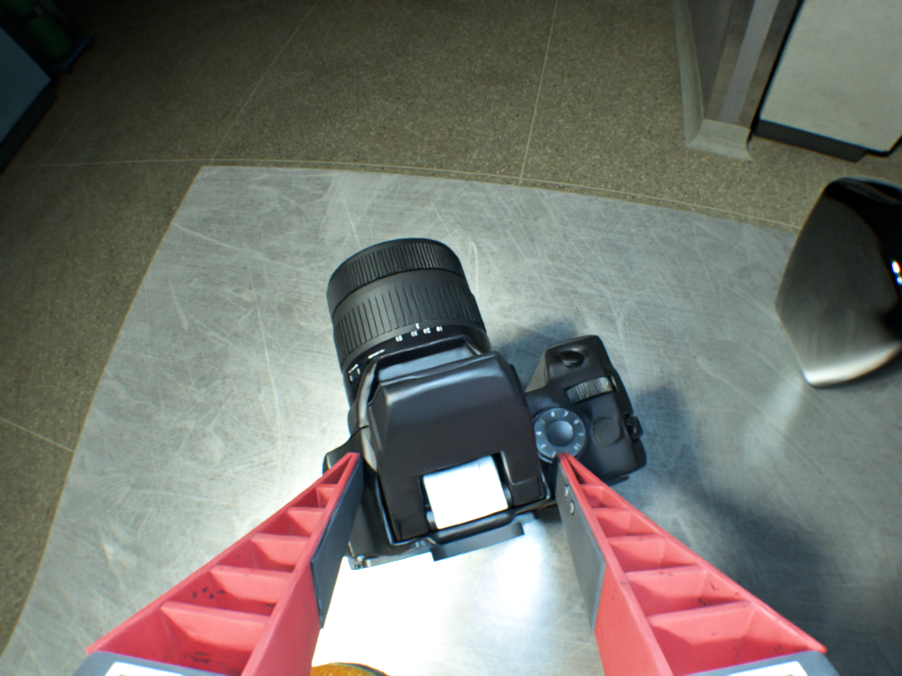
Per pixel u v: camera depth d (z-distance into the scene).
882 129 1.299
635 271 0.405
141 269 1.605
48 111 2.183
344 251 0.443
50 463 1.354
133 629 0.079
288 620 0.092
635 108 1.646
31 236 1.786
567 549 0.330
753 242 0.405
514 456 0.149
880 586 0.283
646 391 0.366
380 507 0.167
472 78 1.779
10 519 1.290
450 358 0.191
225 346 0.419
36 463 1.359
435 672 0.305
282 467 0.373
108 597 0.341
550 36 1.851
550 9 1.936
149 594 0.340
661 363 0.373
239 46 2.090
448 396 0.131
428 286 0.215
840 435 0.332
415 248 0.223
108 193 1.800
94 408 0.411
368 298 0.214
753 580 0.302
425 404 0.130
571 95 1.696
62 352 1.516
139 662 0.070
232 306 0.434
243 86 1.940
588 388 0.195
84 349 1.507
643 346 0.380
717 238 0.410
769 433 0.342
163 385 0.412
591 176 1.540
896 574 0.285
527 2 1.972
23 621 0.337
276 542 0.117
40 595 0.345
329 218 0.460
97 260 1.658
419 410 0.131
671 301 0.392
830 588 0.290
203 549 0.352
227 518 0.361
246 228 0.468
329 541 0.125
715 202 1.460
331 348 0.407
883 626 0.273
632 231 0.421
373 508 0.170
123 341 0.435
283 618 0.089
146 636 0.082
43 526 1.271
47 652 0.325
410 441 0.135
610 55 1.775
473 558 0.334
